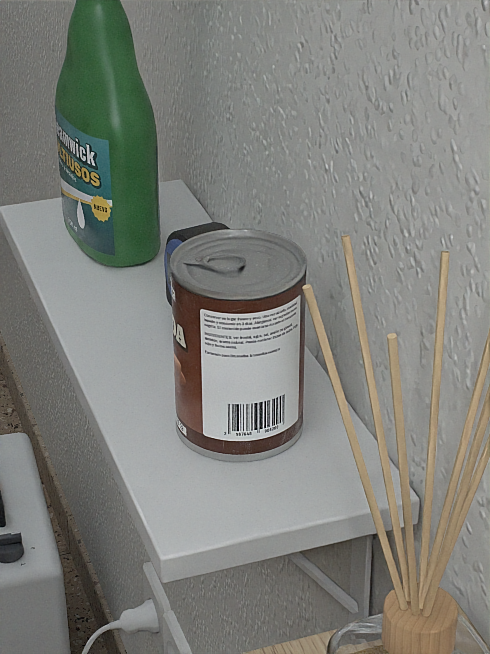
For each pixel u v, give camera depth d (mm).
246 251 782
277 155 900
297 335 770
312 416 830
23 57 1755
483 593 714
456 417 708
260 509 754
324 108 807
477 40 618
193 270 763
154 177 965
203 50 1014
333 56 780
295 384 785
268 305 743
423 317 726
